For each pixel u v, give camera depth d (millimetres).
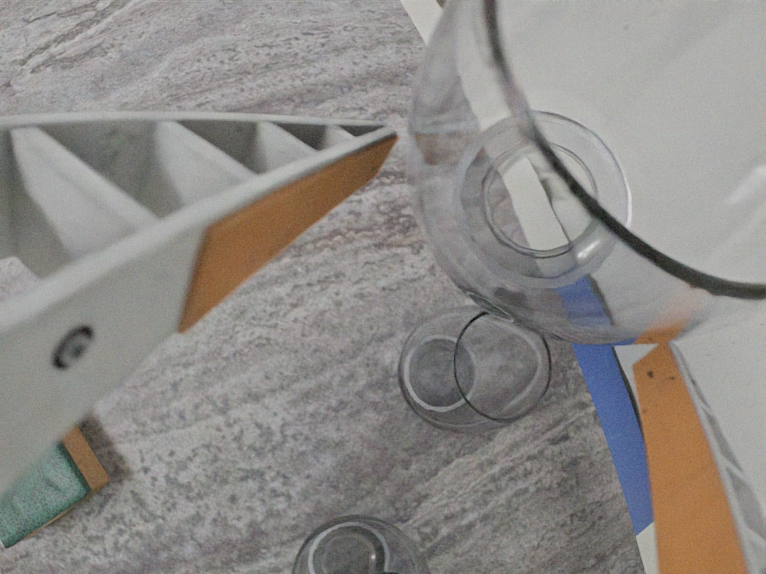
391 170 361
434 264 352
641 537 350
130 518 261
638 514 354
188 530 270
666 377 76
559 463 343
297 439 301
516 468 334
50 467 217
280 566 279
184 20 346
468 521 316
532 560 321
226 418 292
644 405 78
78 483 220
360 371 321
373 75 378
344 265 334
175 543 265
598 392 367
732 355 262
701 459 56
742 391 261
